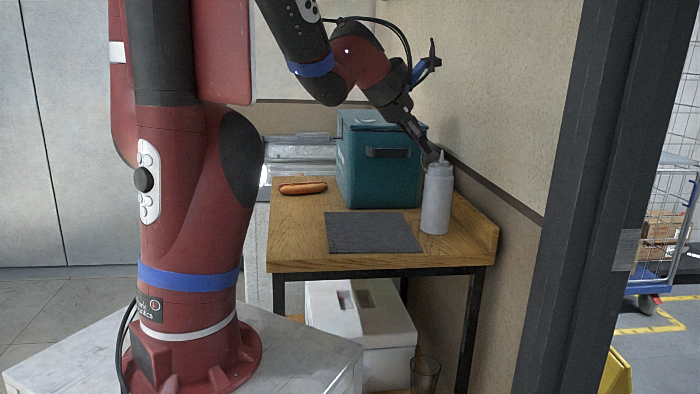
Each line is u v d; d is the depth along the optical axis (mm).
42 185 2535
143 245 593
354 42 864
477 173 1137
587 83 701
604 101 683
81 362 682
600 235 747
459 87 1245
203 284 597
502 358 1016
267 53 2359
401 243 1020
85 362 683
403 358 1278
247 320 803
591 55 691
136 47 520
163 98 535
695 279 2851
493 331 1059
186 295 595
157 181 560
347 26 877
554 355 836
